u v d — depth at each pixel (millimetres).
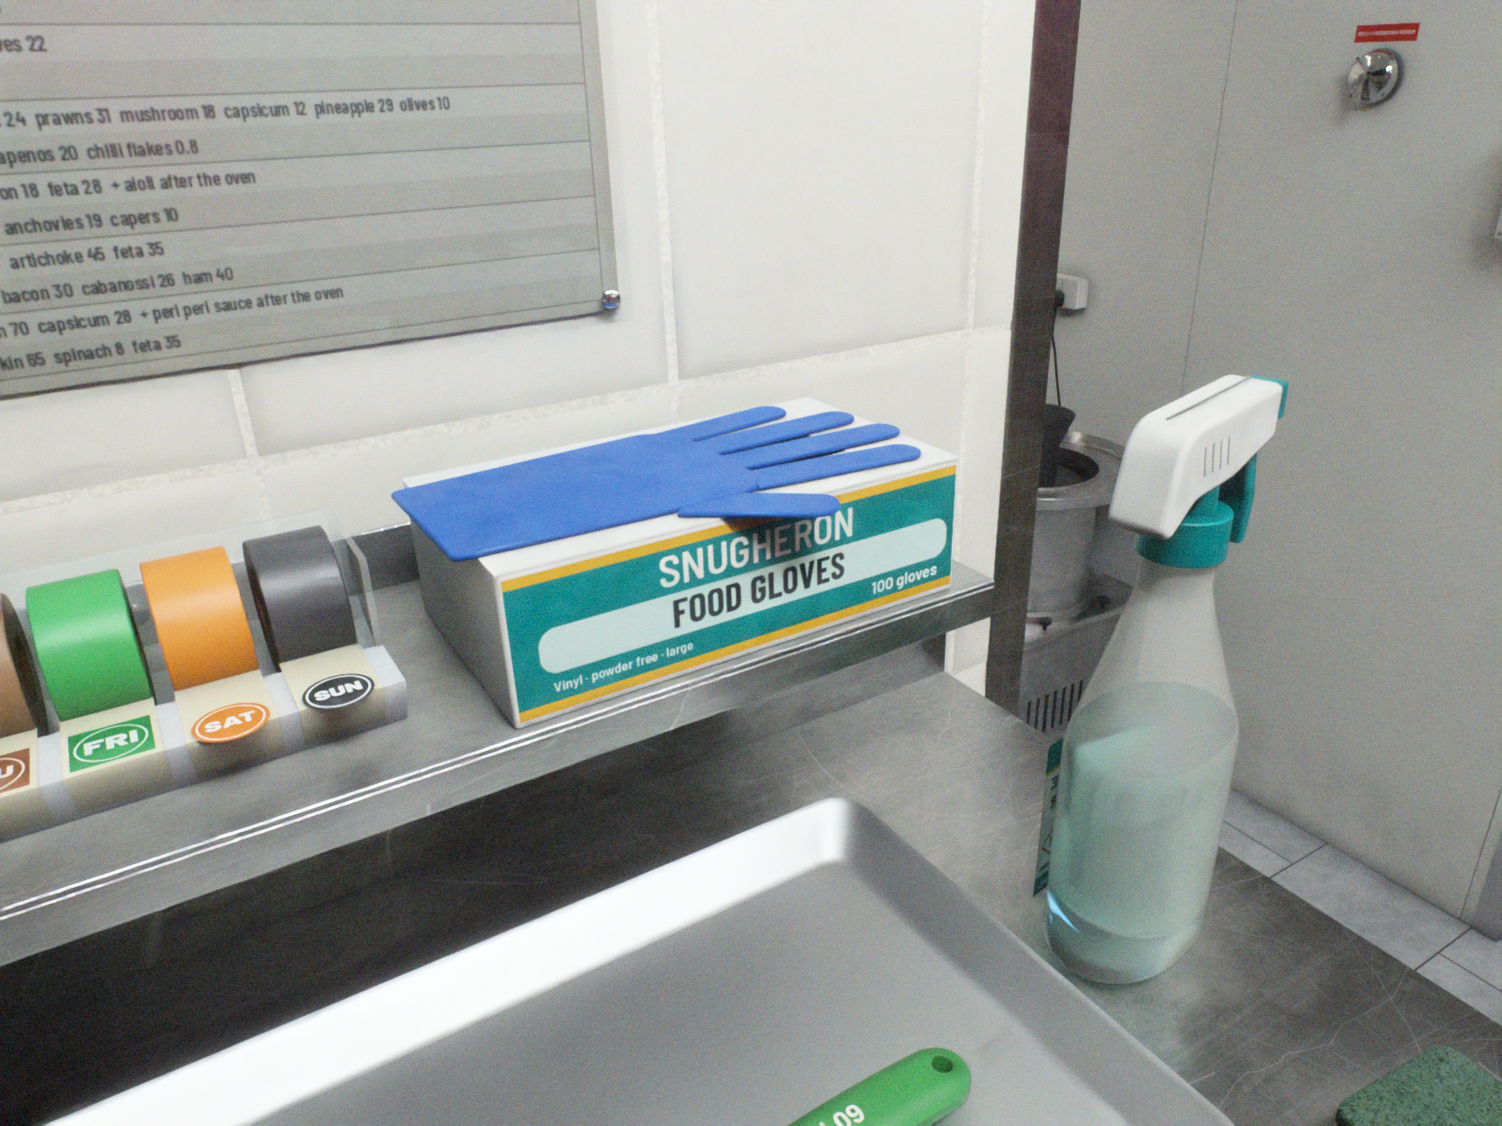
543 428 541
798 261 587
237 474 471
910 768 637
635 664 422
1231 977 487
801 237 582
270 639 417
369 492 505
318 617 408
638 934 514
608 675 417
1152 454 389
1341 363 2239
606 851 576
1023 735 666
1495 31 1865
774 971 495
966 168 626
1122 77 2522
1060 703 2715
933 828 587
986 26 600
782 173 563
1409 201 2050
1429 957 2219
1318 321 2259
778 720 671
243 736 371
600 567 399
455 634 453
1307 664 2478
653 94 513
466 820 573
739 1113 428
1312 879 2437
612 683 420
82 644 371
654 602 417
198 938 515
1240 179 2332
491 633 399
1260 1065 444
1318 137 2168
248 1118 430
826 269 598
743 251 567
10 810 340
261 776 381
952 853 568
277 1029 442
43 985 483
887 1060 449
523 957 489
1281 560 2470
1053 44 626
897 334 641
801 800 612
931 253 634
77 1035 472
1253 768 2678
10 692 361
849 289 611
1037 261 678
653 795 619
